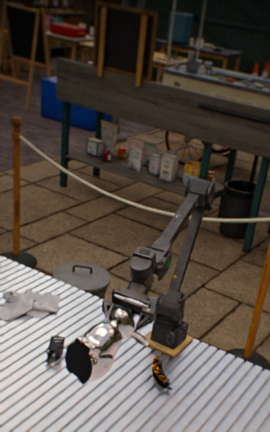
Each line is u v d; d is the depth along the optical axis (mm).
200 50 9185
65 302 2250
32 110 7767
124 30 4544
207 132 4438
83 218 4895
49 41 10947
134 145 5112
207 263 4414
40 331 2064
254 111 4191
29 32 7541
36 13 7339
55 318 2150
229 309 3854
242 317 3783
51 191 5343
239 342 3526
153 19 4387
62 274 3355
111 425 1696
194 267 4332
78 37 8704
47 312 2172
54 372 1874
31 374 1854
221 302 3923
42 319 2143
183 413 1779
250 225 4553
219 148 7231
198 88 6128
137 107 4694
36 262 4095
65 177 5431
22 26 7558
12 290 2285
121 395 1812
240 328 3665
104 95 4825
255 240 4892
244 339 3561
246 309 3878
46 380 1843
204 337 3530
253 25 11156
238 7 11201
